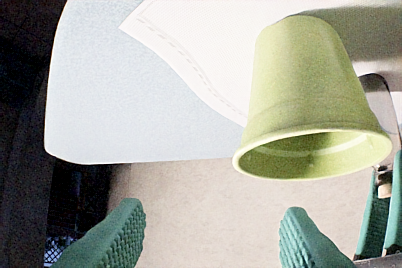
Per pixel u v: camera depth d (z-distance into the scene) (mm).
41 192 1365
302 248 73
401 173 164
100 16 166
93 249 62
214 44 193
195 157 430
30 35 1327
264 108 144
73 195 3891
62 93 258
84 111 295
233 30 179
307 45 145
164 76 234
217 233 467
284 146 198
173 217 537
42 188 1376
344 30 168
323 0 146
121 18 169
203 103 276
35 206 1313
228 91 251
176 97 266
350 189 357
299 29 152
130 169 665
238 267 421
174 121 315
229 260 435
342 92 128
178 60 211
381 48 178
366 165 164
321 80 132
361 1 141
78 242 65
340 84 131
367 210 193
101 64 217
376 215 189
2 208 1394
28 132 1369
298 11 158
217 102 271
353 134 173
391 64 193
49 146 409
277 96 139
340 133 184
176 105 281
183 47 197
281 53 150
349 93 129
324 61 138
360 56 191
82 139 375
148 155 428
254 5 157
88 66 218
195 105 280
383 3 138
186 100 271
